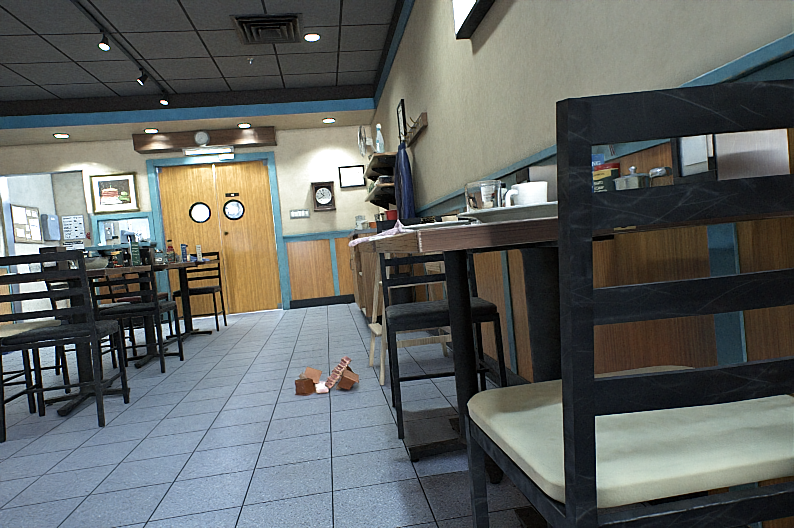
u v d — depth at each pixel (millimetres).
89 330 2575
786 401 726
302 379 2782
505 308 2366
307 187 7168
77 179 8049
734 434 633
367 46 5248
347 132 7226
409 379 2197
